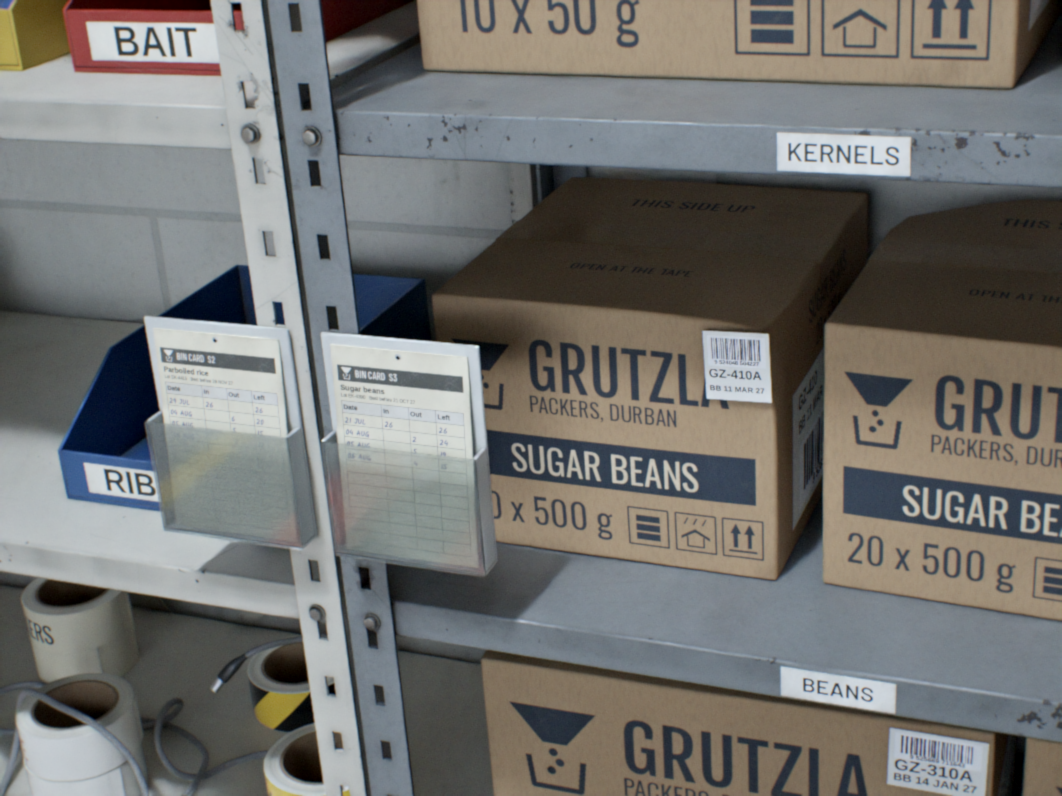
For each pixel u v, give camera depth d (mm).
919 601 1145
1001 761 1257
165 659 1811
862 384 1098
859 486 1129
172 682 1769
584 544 1229
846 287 1295
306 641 1233
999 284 1132
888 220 1409
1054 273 1144
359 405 1114
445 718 1675
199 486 1180
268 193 1084
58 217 1741
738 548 1180
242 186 1089
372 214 1596
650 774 1292
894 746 1203
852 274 1313
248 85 1125
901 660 1080
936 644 1095
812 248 1229
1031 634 1098
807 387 1199
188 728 1689
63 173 1715
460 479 1103
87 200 1718
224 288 1568
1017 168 903
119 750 1528
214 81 1143
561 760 1317
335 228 1076
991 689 1044
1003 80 977
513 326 1176
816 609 1144
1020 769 1539
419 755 1621
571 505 1218
